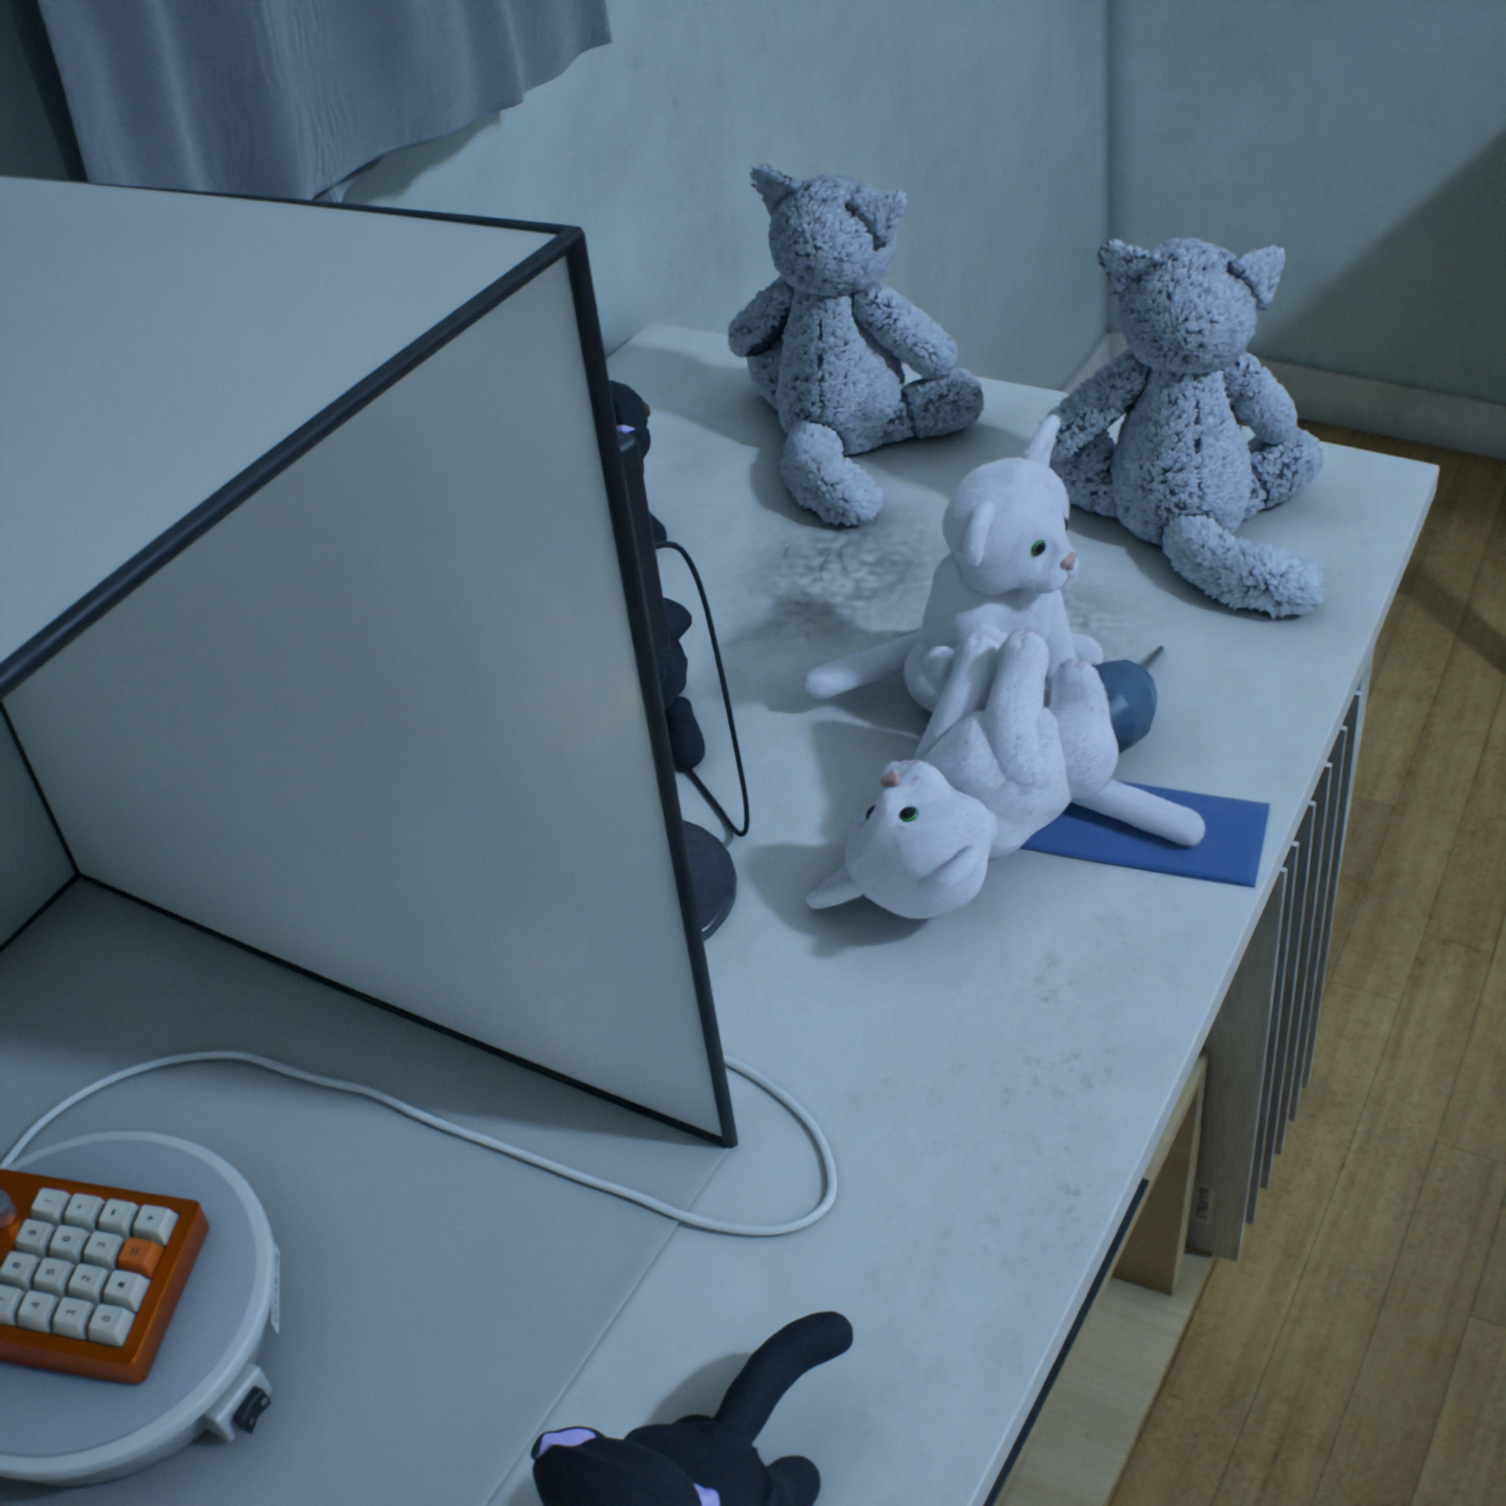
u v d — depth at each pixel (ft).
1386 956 6.345
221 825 3.153
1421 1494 4.736
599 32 4.182
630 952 2.725
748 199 5.821
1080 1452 4.778
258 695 2.814
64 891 3.591
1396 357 8.829
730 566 4.280
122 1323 2.502
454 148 4.433
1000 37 7.345
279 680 2.755
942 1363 2.589
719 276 5.783
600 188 5.055
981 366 8.057
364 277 1.882
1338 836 4.708
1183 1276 5.185
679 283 5.575
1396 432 9.063
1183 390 3.916
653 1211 2.850
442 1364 2.657
